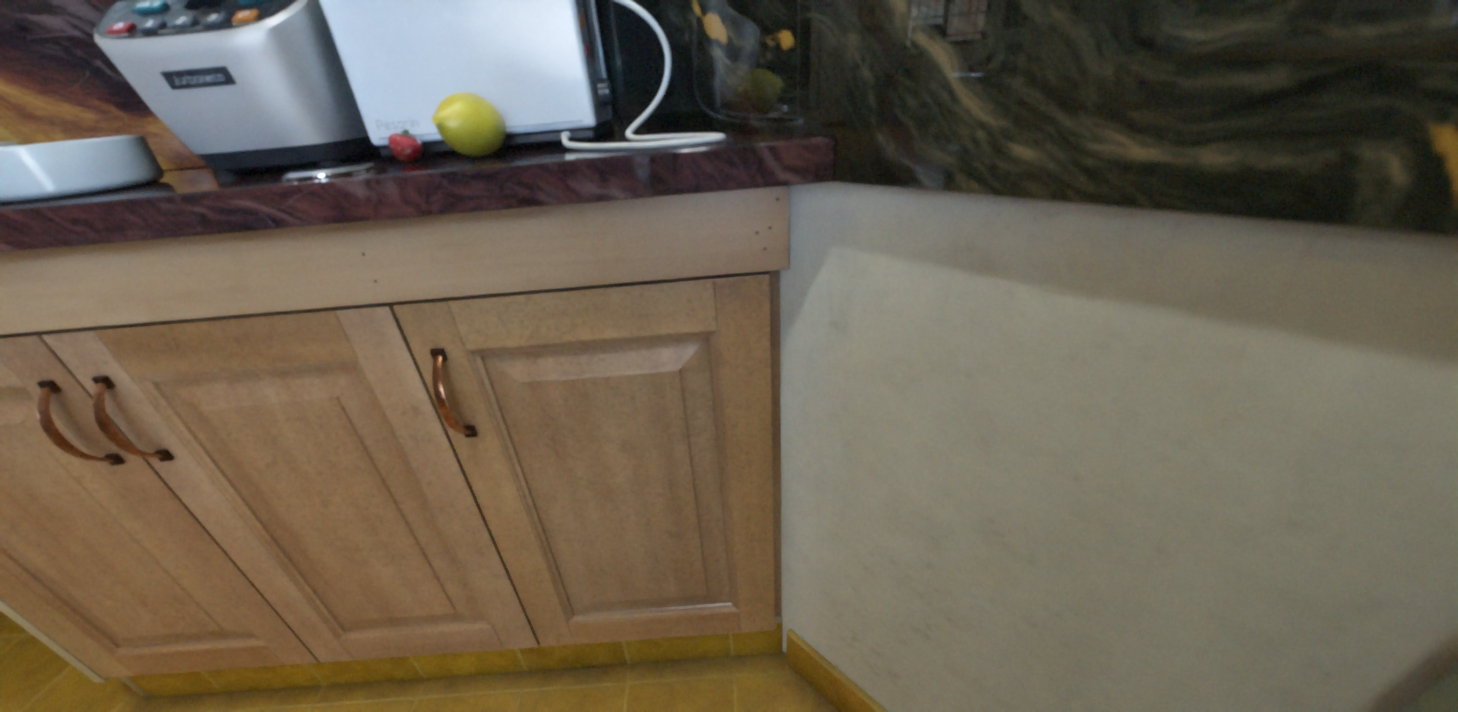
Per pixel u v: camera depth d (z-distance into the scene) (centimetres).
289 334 56.5
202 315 55.0
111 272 52.3
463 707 91.5
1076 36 29.3
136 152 51.9
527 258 52.7
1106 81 29.2
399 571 77.6
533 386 61.0
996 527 49.3
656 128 59.5
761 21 43.9
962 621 57.7
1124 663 45.1
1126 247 33.1
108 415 61.7
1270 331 29.7
